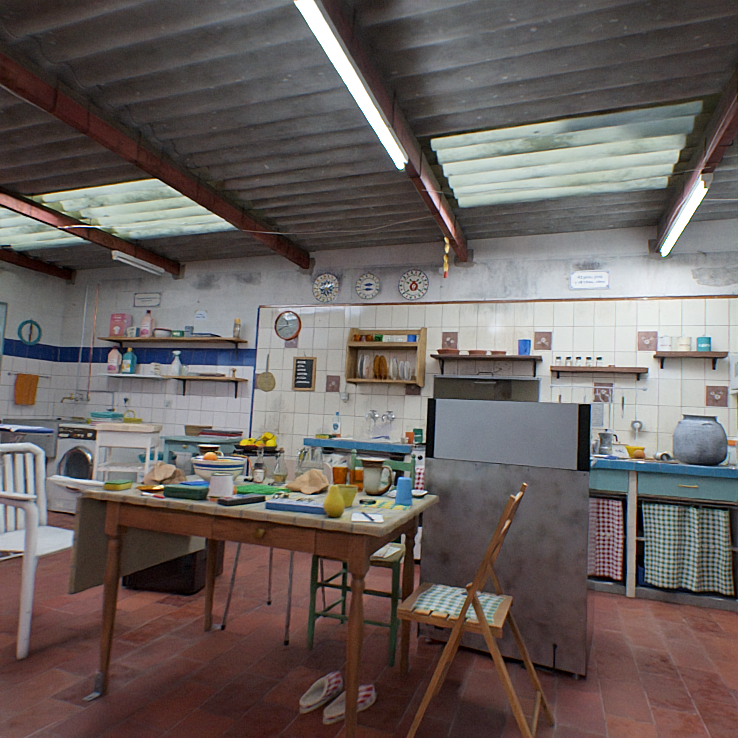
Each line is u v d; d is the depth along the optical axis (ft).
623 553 12.155
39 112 9.495
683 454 11.444
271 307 17.175
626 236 13.850
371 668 7.589
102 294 19.599
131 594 10.013
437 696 6.918
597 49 7.486
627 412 13.467
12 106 9.536
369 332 15.921
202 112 9.270
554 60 7.695
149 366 18.587
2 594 9.667
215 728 5.974
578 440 7.733
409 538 7.565
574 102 8.686
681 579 11.235
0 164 11.508
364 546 5.572
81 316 19.841
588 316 13.981
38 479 9.354
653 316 13.471
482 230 14.391
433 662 7.878
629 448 12.571
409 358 15.494
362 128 9.860
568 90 8.251
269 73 8.111
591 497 8.108
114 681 6.865
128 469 13.092
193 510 6.095
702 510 11.229
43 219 13.588
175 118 9.786
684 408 13.058
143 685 6.804
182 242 16.275
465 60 7.635
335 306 16.430
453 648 6.907
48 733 5.729
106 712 6.170
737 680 7.819
